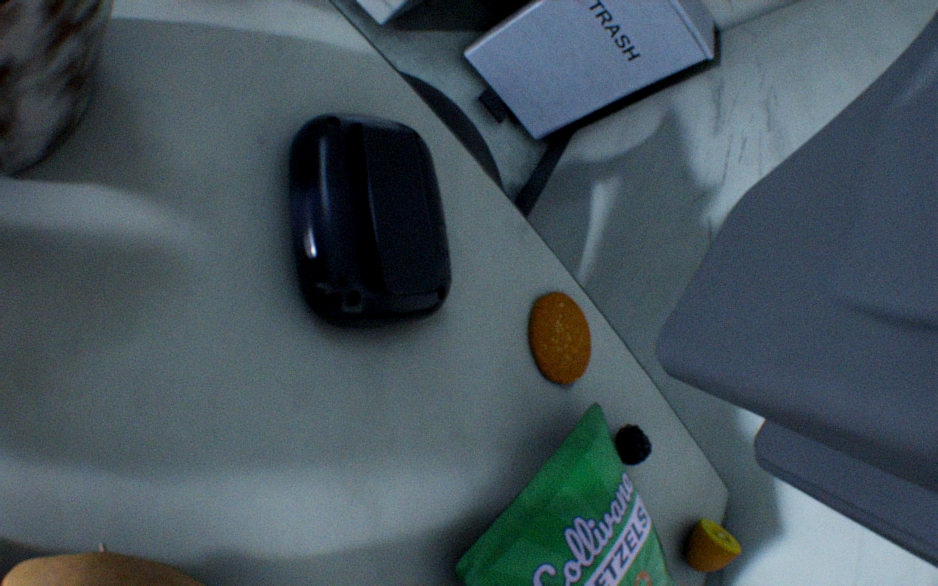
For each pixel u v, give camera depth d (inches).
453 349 8.86
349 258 6.84
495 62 53.97
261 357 6.61
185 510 5.33
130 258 5.58
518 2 63.01
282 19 7.81
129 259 5.56
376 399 7.67
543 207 50.20
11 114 3.14
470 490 8.43
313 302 6.84
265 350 6.67
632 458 10.82
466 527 8.18
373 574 6.85
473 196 9.99
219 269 6.44
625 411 11.93
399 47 50.17
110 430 4.93
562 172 53.73
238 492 5.91
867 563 9.63
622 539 8.61
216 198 6.58
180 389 5.73
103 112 5.45
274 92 7.50
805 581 11.27
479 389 9.05
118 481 4.81
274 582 5.83
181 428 5.61
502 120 55.68
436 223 7.99
